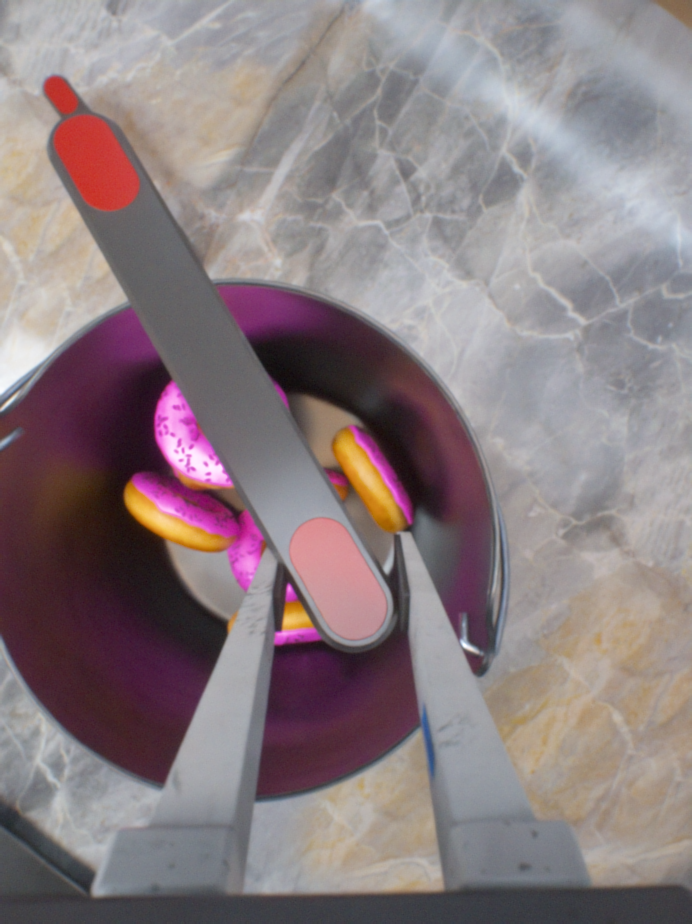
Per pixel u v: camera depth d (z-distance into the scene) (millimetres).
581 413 607
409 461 560
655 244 602
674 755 614
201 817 107
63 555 474
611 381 606
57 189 614
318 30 604
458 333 608
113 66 610
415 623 159
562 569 612
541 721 616
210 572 616
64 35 610
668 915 80
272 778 411
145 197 201
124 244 197
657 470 607
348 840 624
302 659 566
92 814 629
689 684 611
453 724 126
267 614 159
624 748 615
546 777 617
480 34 601
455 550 461
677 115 598
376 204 607
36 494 445
